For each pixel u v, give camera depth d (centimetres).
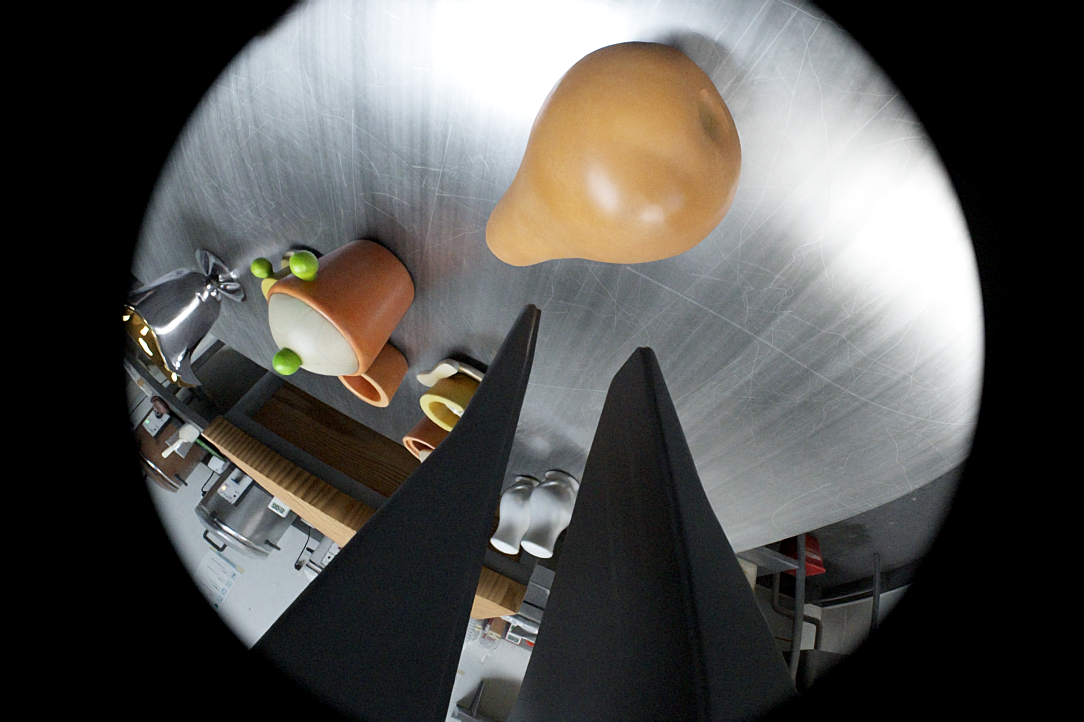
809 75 10.7
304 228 25.7
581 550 6.5
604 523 6.1
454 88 15.3
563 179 10.0
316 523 70.7
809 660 145.4
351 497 46.5
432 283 24.9
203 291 32.3
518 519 39.2
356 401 46.0
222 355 175.3
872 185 12.1
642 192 9.3
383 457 54.1
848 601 209.6
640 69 8.6
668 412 5.8
